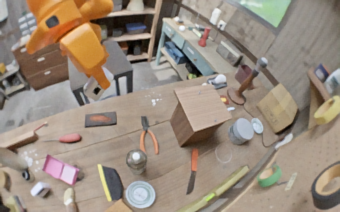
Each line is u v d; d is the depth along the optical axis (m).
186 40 1.212
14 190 0.195
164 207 0.375
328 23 0.265
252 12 0.838
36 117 1.129
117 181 0.376
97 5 0.455
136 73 1.877
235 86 0.835
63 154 0.389
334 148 0.097
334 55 0.317
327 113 0.153
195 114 0.403
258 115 0.731
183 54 1.573
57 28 0.136
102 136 0.477
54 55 1.143
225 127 0.624
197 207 0.350
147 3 1.529
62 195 0.299
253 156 0.557
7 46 0.725
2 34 0.538
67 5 0.140
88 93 0.230
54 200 0.274
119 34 1.517
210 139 0.570
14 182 0.216
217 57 1.122
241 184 0.430
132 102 0.596
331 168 0.053
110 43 0.873
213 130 0.486
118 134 0.498
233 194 0.381
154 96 0.641
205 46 1.196
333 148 0.100
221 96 0.735
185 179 0.450
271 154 0.503
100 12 0.491
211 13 1.224
